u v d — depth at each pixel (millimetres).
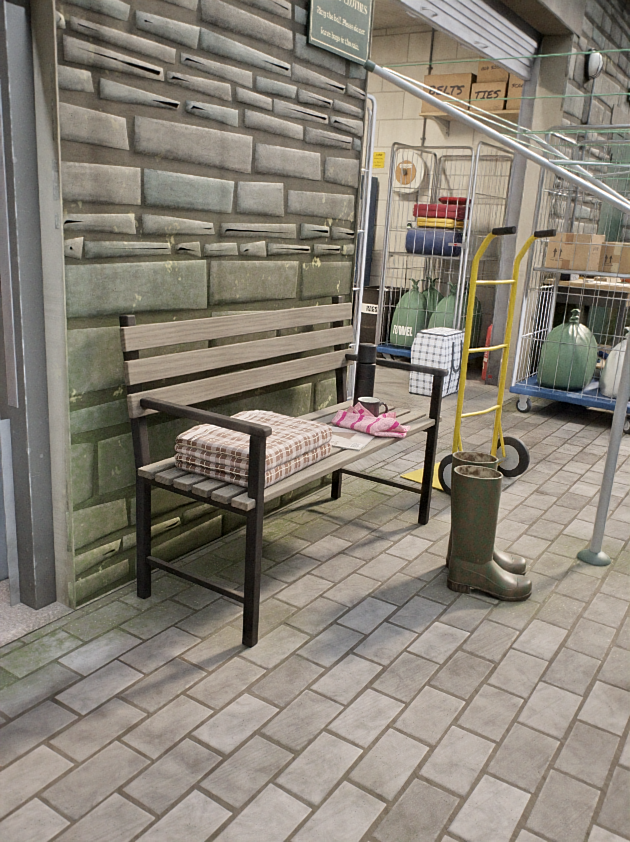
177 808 1434
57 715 1674
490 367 5550
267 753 1595
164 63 1996
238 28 2195
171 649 1950
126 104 1918
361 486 3253
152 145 2007
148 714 1697
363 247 3845
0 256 1854
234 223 2366
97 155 1874
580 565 2604
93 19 1786
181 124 2090
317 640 2035
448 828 1426
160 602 2186
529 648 2059
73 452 1997
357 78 2788
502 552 2514
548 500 3222
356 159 2896
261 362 2639
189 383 2177
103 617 2086
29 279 1859
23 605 2119
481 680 1902
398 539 2728
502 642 2080
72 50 1745
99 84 1837
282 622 2118
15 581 2103
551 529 2906
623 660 2032
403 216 6505
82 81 1788
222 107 2214
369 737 1662
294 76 2463
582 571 2558
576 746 1677
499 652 2029
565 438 4236
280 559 2503
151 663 1884
